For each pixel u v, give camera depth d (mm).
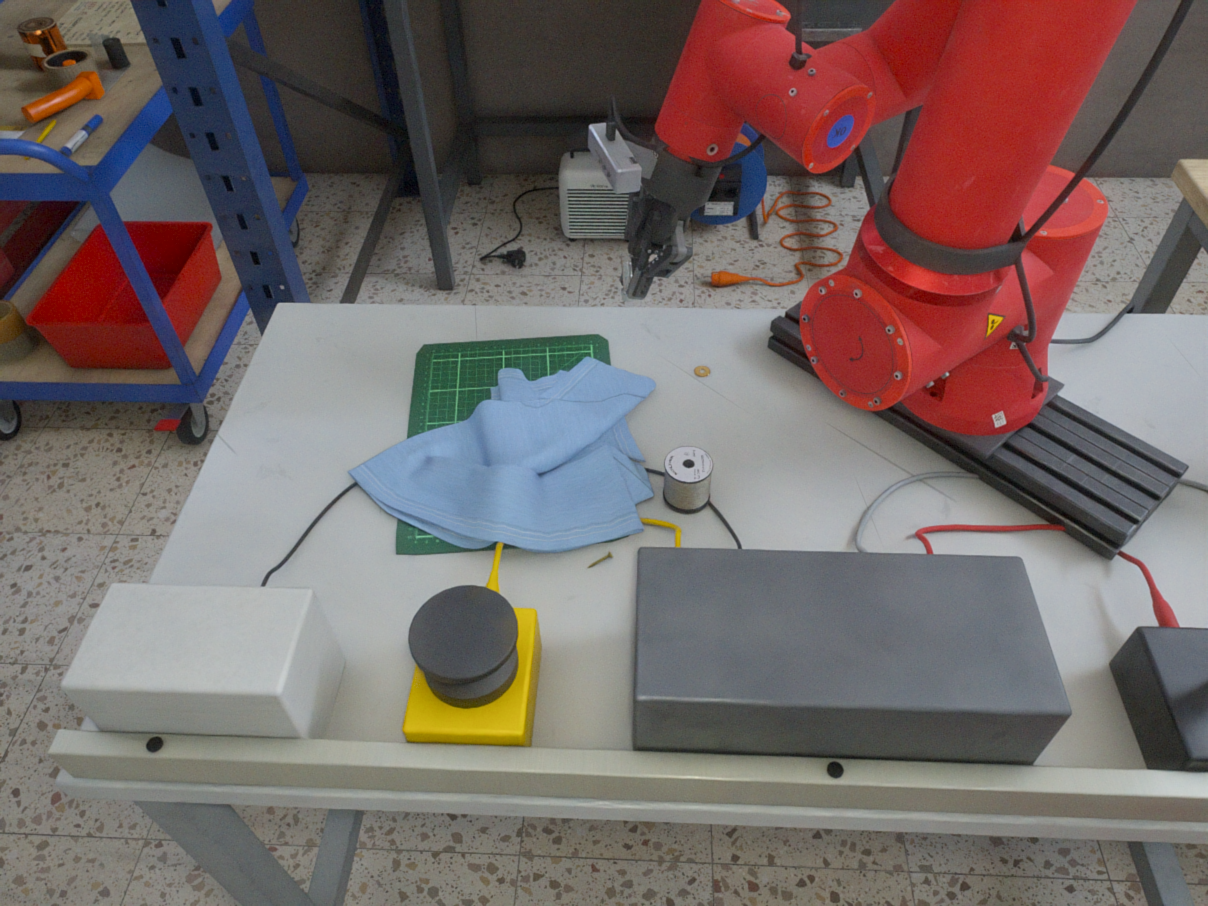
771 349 1016
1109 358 998
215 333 2018
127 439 2038
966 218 608
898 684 607
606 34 2444
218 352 1989
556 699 736
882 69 769
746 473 896
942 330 677
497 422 910
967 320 674
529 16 2419
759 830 1424
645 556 683
